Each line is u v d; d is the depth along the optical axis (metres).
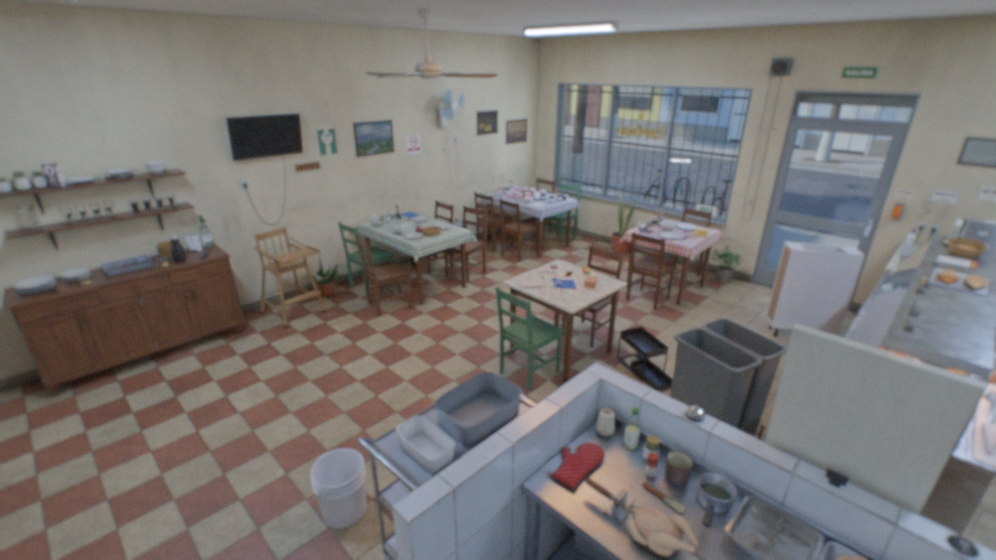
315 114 5.345
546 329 4.208
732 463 2.065
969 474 2.266
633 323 5.235
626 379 2.450
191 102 4.493
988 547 2.798
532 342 3.945
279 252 5.495
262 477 3.251
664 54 6.220
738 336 3.458
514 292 4.414
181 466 3.336
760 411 3.321
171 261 4.485
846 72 4.975
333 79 5.378
